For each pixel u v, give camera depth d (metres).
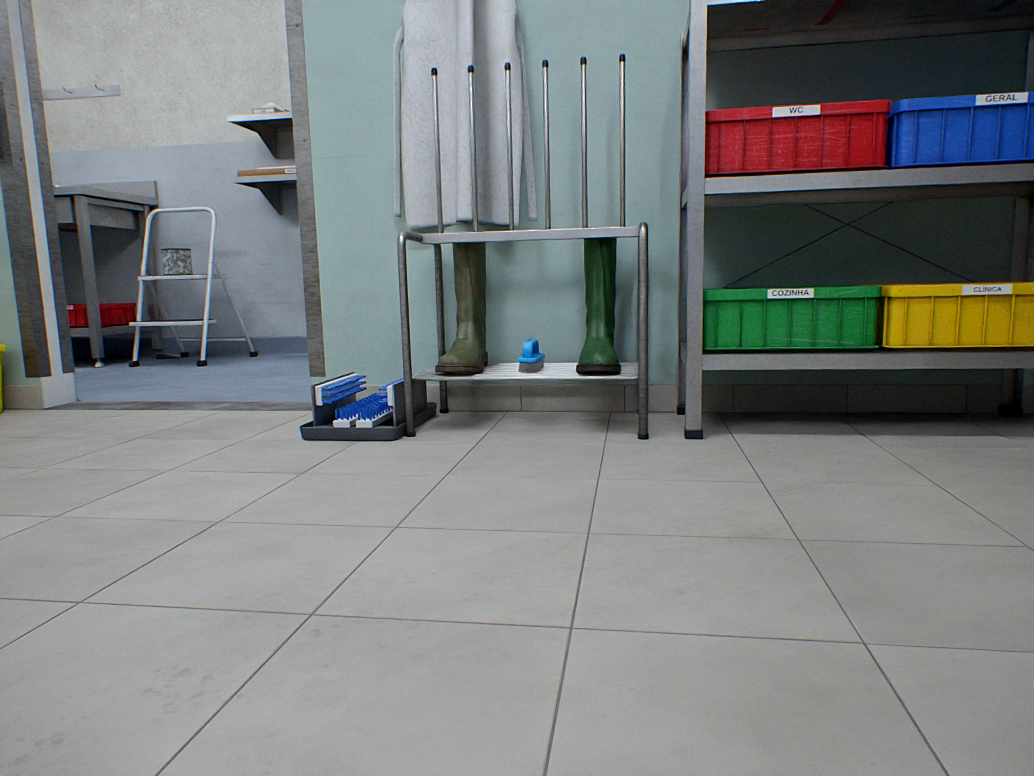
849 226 1.914
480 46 1.939
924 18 1.771
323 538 1.088
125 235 4.137
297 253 3.992
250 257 4.039
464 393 2.141
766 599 0.845
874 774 0.545
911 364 1.606
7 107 2.244
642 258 1.650
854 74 1.857
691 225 1.629
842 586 0.877
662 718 0.621
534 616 0.816
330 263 2.153
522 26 1.966
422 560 0.991
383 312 2.150
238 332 4.119
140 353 4.232
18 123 2.284
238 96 3.910
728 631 0.771
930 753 0.567
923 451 1.533
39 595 0.905
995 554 0.964
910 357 1.604
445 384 2.116
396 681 0.689
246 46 3.861
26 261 2.314
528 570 0.948
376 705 0.650
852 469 1.404
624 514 1.166
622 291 2.032
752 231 1.954
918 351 1.633
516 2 1.959
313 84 2.079
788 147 1.606
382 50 2.034
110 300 4.214
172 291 4.144
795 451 1.559
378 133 2.071
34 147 2.347
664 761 0.565
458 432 1.845
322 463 1.553
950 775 0.543
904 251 1.902
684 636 0.763
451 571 0.951
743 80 1.900
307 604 0.861
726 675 0.686
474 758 0.574
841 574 0.912
